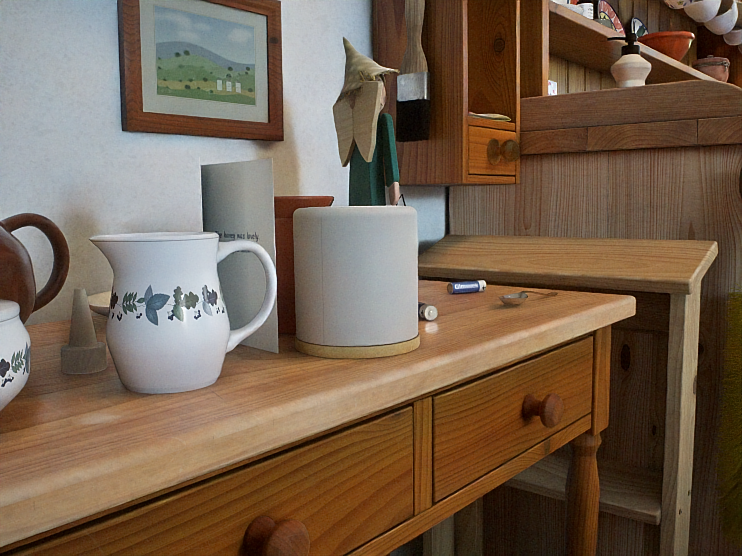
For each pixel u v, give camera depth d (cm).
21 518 28.9
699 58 224.3
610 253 95.0
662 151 99.4
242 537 41.5
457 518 119.0
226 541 40.6
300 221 53.2
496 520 123.5
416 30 98.5
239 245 46.2
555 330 66.6
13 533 28.7
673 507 88.6
